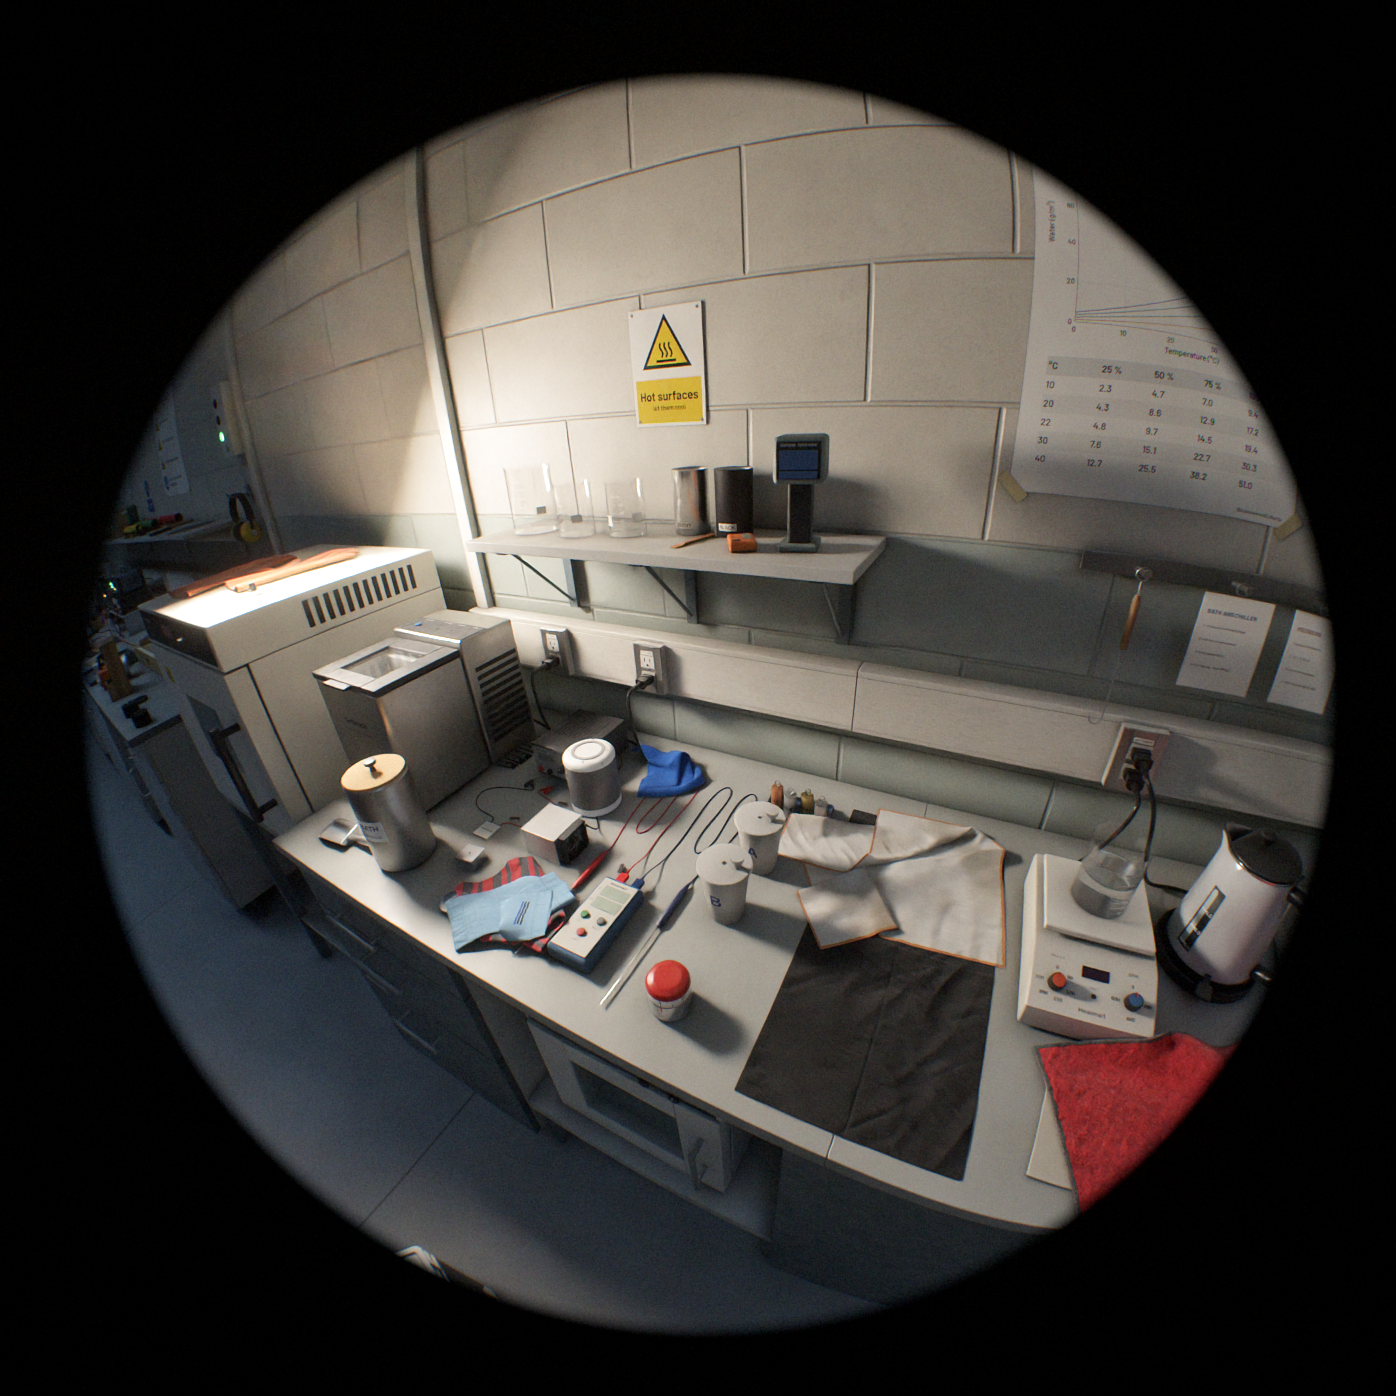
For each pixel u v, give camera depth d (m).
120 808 2.587
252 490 1.791
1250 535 0.654
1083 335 0.653
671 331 0.907
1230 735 0.743
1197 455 0.648
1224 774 0.763
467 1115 1.367
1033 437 0.742
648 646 1.163
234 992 1.661
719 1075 0.652
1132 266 0.577
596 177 0.831
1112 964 0.657
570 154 0.826
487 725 1.230
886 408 0.818
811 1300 0.966
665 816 1.095
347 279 1.169
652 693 1.316
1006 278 0.665
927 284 0.713
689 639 1.165
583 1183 1.223
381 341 1.210
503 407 1.140
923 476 0.839
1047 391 0.707
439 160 0.921
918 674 0.969
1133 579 0.760
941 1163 0.540
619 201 0.837
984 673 0.933
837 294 0.772
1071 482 0.744
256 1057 1.457
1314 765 0.678
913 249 0.699
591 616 1.294
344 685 1.001
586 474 1.123
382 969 1.161
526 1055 1.153
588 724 1.262
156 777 1.565
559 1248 1.085
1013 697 0.882
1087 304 0.632
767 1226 0.946
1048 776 0.958
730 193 0.763
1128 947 0.658
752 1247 1.087
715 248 0.814
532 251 0.946
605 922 0.832
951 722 0.949
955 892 0.885
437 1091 1.423
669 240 0.837
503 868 0.969
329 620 1.150
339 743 1.223
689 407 0.957
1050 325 0.667
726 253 0.811
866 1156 0.557
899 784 1.112
